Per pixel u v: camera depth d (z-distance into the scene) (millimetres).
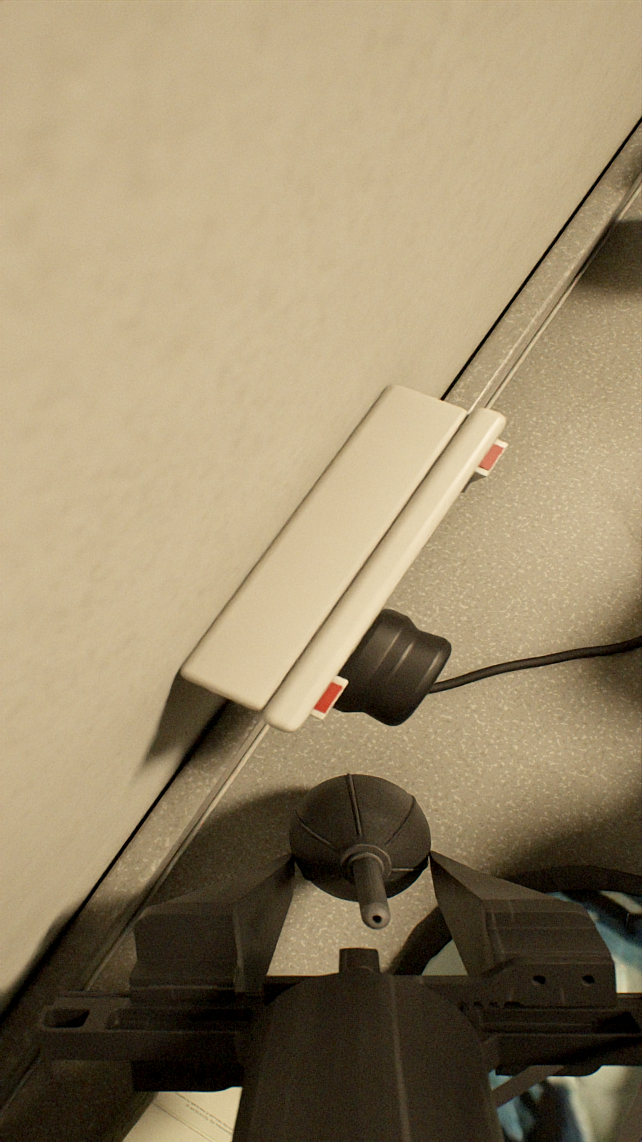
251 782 337
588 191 356
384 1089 135
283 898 247
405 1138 125
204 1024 187
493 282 249
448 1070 145
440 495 175
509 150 149
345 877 232
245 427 106
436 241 141
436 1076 142
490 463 181
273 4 53
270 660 168
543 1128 220
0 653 78
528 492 369
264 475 132
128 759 183
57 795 140
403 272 133
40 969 267
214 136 56
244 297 79
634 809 326
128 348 64
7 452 57
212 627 171
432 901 319
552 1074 193
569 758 333
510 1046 172
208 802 314
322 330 111
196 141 55
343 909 320
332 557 174
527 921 189
